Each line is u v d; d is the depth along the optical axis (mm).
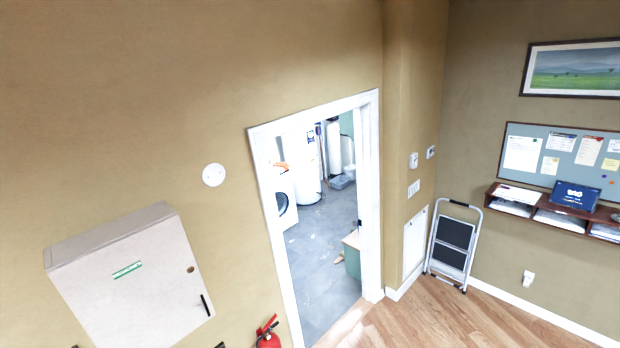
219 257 1471
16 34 811
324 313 2874
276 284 1821
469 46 2213
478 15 2098
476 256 2844
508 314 2641
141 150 1103
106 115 1000
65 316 1060
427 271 3217
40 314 1006
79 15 892
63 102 914
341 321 2764
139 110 1066
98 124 991
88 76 942
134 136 1075
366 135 2155
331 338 2619
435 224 2969
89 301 942
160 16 1041
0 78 810
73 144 957
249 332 1756
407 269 2924
